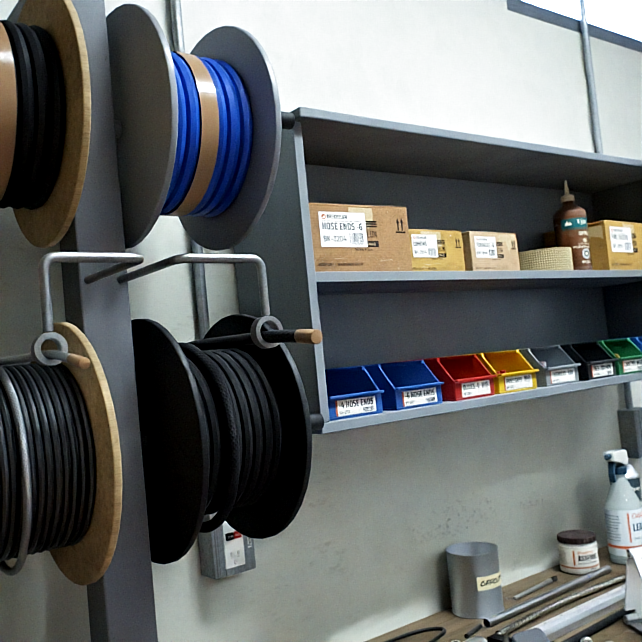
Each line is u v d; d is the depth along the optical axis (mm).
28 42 805
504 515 1620
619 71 2087
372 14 1534
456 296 1573
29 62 790
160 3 1243
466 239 1407
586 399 1840
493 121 1733
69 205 815
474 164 1495
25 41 809
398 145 1306
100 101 907
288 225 1136
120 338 891
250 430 899
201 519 828
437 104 1625
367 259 1211
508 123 1766
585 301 1848
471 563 1409
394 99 1548
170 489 874
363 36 1513
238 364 946
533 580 1599
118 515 759
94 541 800
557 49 1917
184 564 1169
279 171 1149
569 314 1803
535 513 1682
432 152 1373
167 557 888
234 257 810
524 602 1424
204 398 882
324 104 1433
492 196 1676
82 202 880
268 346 824
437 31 1649
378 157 1372
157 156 862
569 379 1479
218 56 1014
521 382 1390
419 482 1482
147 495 926
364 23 1518
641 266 1708
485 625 1361
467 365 1390
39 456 751
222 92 930
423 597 1457
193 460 825
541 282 1561
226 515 902
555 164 1562
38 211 901
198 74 918
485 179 1639
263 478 927
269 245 1180
